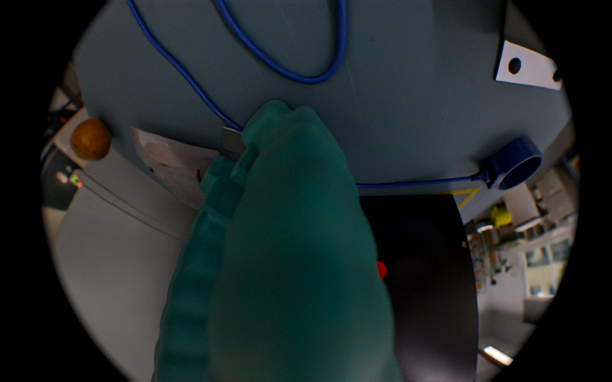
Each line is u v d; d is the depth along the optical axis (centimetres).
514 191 63.9
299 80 6.0
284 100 7.4
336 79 6.0
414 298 7.3
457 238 8.8
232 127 9.4
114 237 16.3
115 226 17.4
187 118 8.7
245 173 5.1
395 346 5.2
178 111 8.1
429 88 5.0
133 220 23.2
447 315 5.2
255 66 5.7
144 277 21.3
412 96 5.7
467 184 10.1
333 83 6.2
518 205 56.7
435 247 9.3
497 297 109.0
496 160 5.9
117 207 19.0
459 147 7.2
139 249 22.9
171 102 7.3
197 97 7.2
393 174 11.2
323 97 7.0
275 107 6.0
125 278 15.6
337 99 6.9
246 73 6.1
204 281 5.0
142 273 21.2
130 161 18.0
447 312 5.4
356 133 8.6
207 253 5.9
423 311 6.3
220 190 7.5
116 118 7.8
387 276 9.2
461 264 7.3
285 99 7.3
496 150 5.9
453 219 10.1
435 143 7.7
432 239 9.8
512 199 65.6
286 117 5.7
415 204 12.5
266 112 5.6
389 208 13.1
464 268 6.9
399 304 7.4
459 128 6.1
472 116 5.1
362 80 5.8
